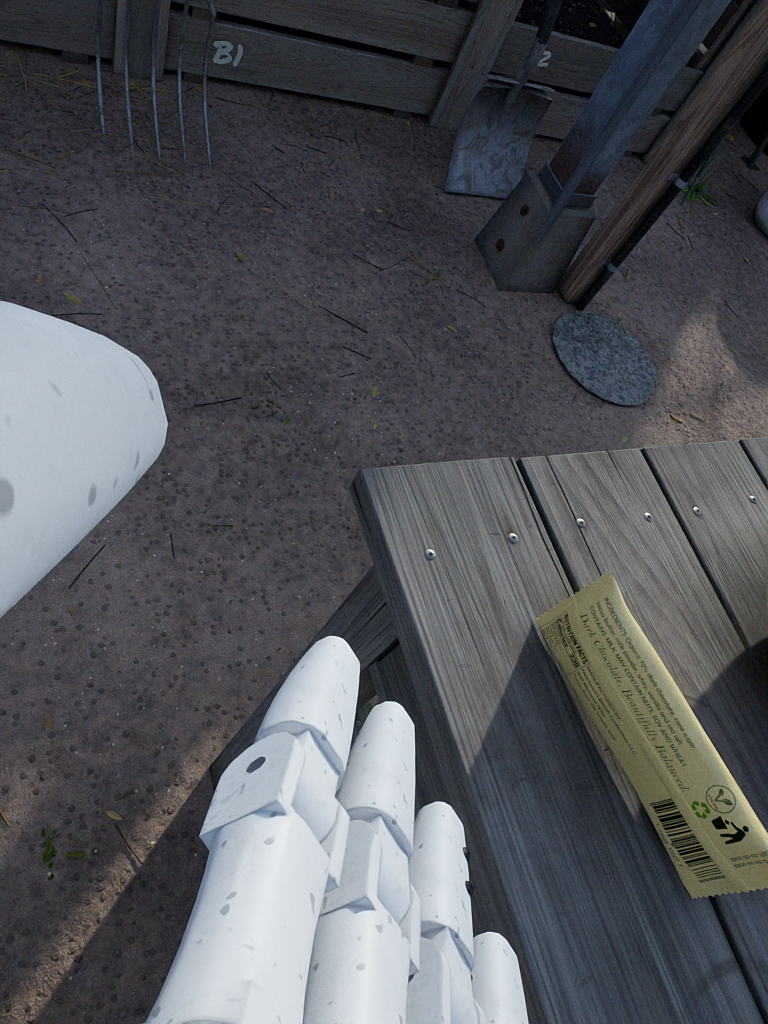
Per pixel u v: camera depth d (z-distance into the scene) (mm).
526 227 1794
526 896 330
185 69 1827
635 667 349
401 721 132
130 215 1553
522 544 433
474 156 2023
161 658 1116
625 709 356
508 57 2071
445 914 110
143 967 918
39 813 959
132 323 1412
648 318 2092
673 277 2261
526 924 323
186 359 1416
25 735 998
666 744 342
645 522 481
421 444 1530
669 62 1469
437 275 1833
